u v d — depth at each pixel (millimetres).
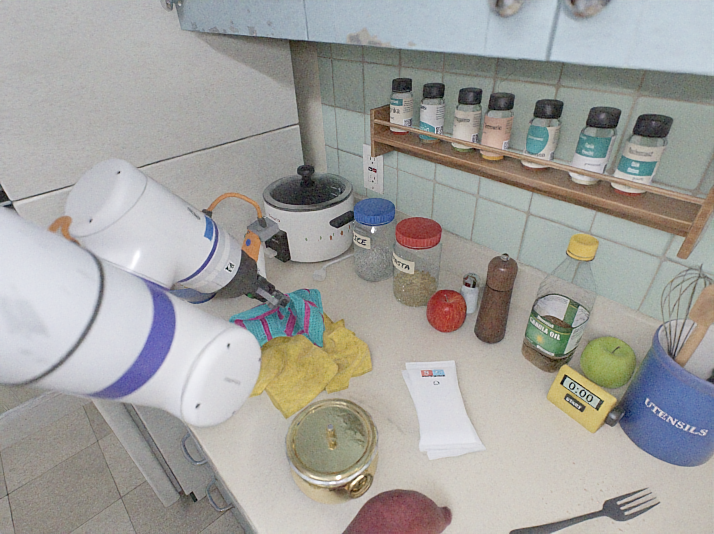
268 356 706
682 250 513
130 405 1059
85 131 739
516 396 642
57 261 239
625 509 498
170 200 463
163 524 1355
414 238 731
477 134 707
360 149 999
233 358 375
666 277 608
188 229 480
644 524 486
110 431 1654
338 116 1008
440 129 756
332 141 1068
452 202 853
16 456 1581
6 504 1431
